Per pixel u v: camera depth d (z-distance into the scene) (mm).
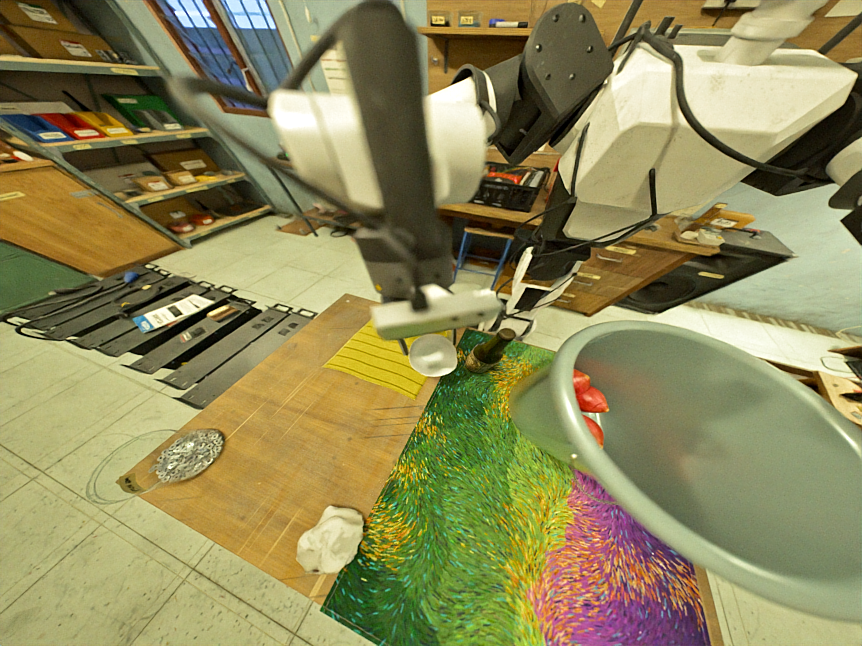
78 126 1411
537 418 269
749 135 230
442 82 1110
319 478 328
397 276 160
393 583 262
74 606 671
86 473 889
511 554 283
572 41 232
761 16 192
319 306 1594
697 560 123
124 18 1295
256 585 715
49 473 883
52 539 762
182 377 747
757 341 1559
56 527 782
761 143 234
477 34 861
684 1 735
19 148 1309
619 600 261
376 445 361
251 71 1400
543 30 226
